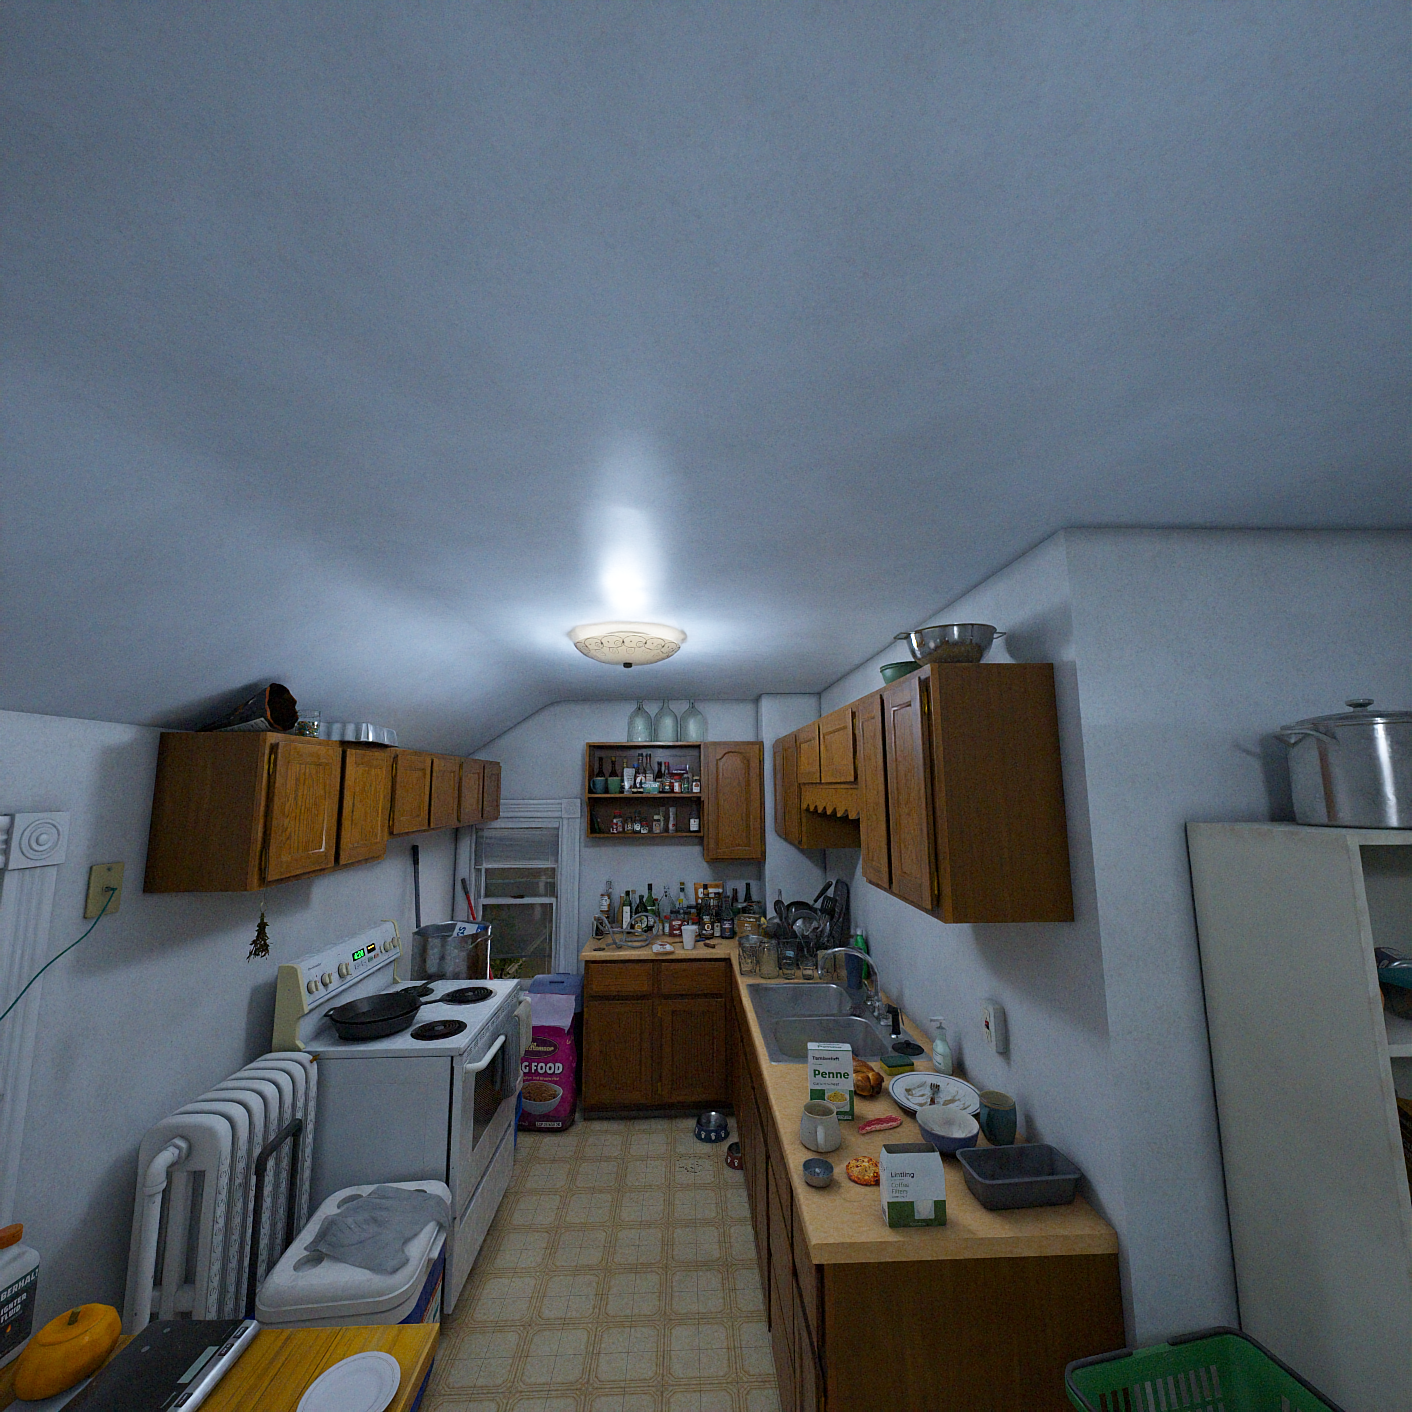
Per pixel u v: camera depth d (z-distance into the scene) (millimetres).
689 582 1804
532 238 668
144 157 579
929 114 548
